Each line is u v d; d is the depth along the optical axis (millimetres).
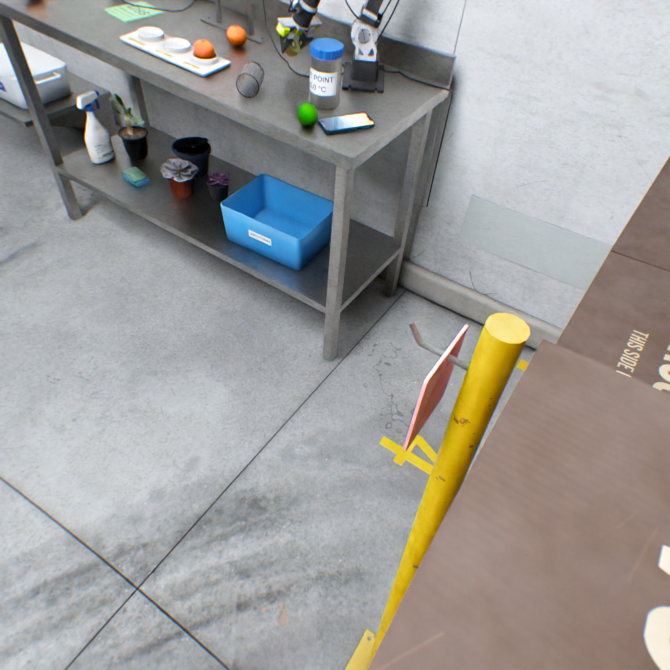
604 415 408
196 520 1666
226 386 2007
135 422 1883
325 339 2049
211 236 2174
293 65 1825
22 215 2605
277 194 2237
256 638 1472
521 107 1779
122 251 2485
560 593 322
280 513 1694
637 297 1006
